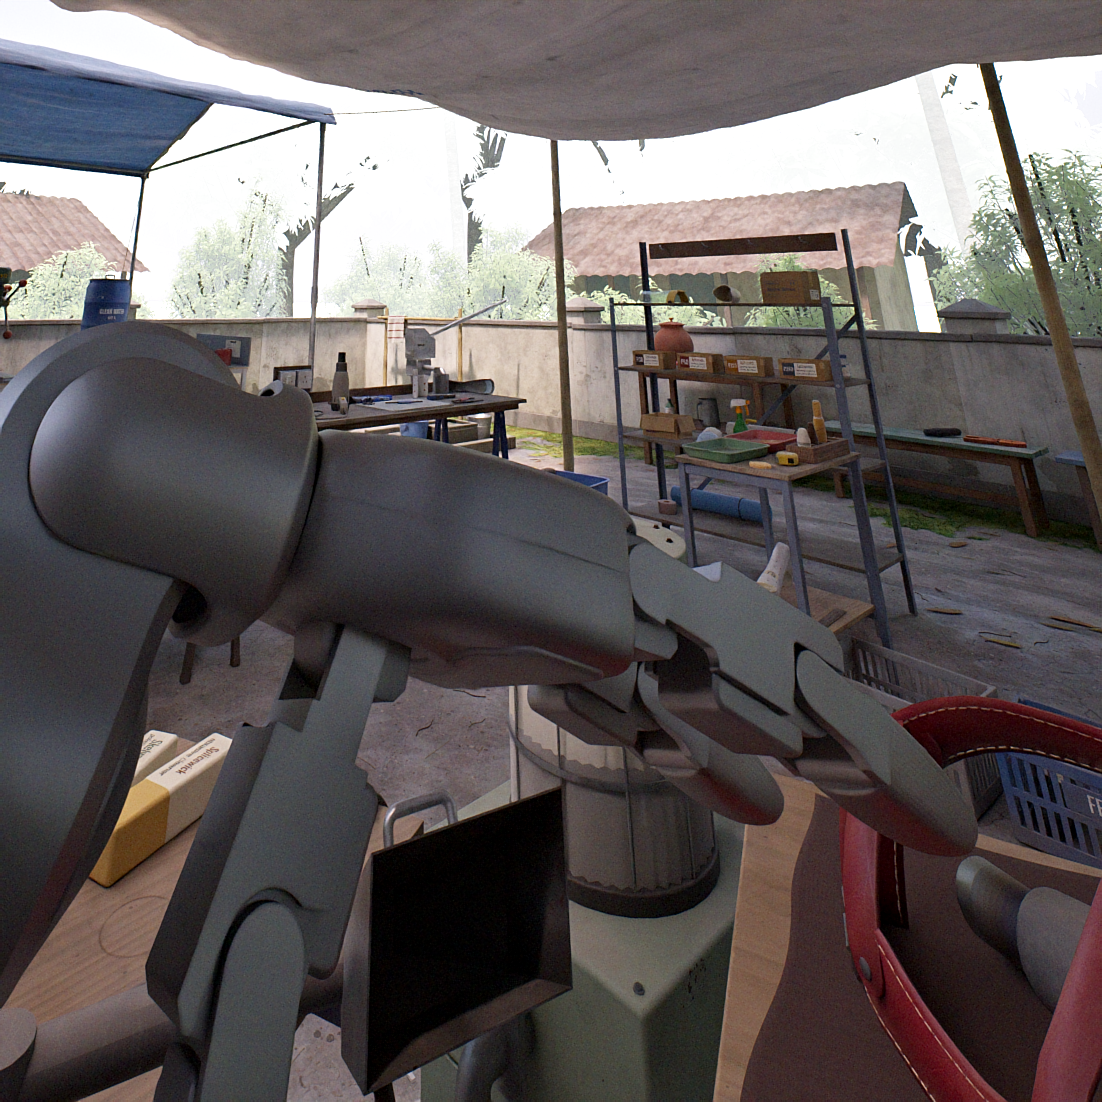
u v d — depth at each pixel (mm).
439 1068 1045
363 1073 441
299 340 9459
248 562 150
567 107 2954
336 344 9796
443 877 539
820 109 19910
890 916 519
